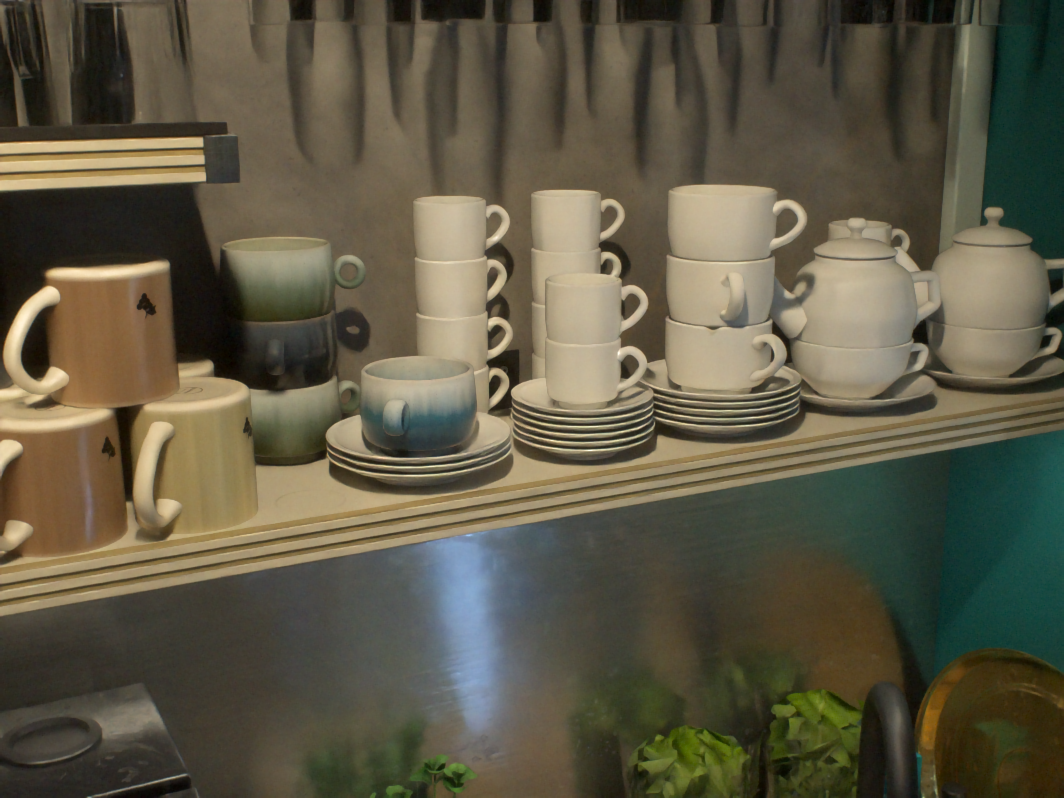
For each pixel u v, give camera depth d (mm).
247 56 1040
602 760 1358
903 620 1508
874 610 1484
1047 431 1230
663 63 1208
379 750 1236
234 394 904
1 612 837
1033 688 1408
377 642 1209
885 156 1347
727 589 1381
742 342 1088
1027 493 1387
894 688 1227
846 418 1174
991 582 1449
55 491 848
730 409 1090
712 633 1386
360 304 1129
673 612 1356
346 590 1183
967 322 1246
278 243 1072
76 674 1090
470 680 1264
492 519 985
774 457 1093
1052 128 1301
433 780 1271
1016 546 1409
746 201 1058
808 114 1293
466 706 1269
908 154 1360
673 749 1371
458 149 1137
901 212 1373
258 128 1057
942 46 1348
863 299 1152
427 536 962
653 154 1225
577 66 1170
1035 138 1321
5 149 777
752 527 1377
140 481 856
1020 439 1386
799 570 1420
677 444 1099
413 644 1227
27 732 966
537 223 1132
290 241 1072
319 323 1024
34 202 995
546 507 1004
